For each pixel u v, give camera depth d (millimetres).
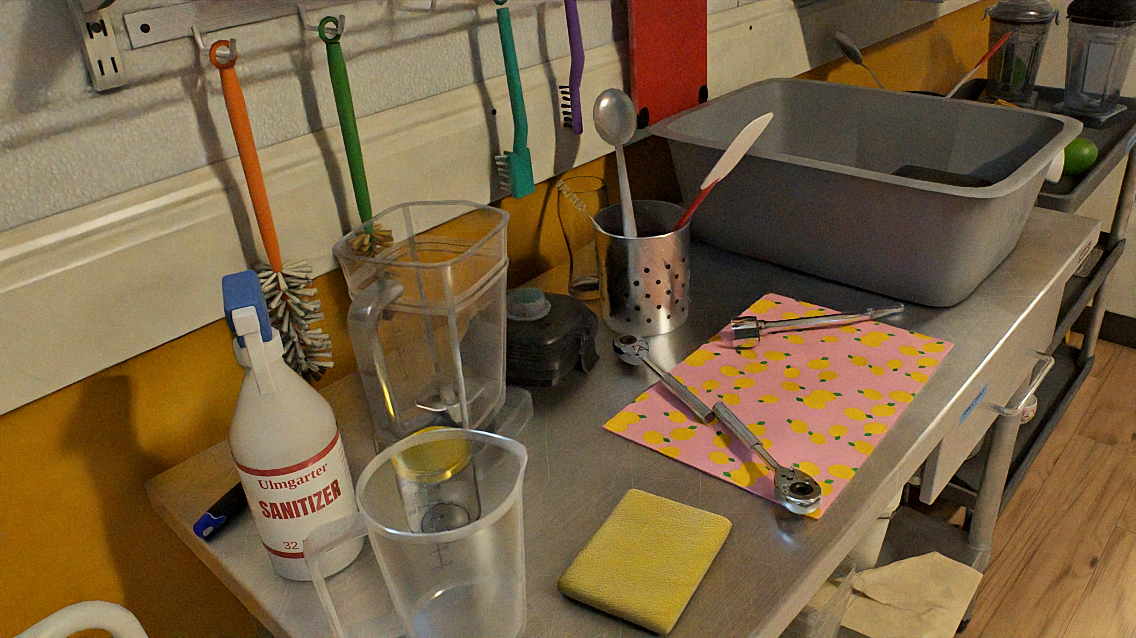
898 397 877
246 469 653
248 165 793
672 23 1228
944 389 888
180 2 759
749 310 1063
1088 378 2390
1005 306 1032
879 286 1072
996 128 1188
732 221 1184
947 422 870
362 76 924
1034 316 1050
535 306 1003
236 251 857
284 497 660
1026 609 1696
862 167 1342
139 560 893
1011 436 1408
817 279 1130
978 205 934
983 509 1495
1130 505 1929
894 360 939
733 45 1406
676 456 819
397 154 970
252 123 846
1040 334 1175
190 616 962
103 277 765
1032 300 1040
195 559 946
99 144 743
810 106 1375
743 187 1135
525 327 945
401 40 947
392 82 955
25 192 709
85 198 748
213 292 851
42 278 725
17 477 774
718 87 1409
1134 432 2161
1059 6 2282
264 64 837
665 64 1243
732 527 732
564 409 907
